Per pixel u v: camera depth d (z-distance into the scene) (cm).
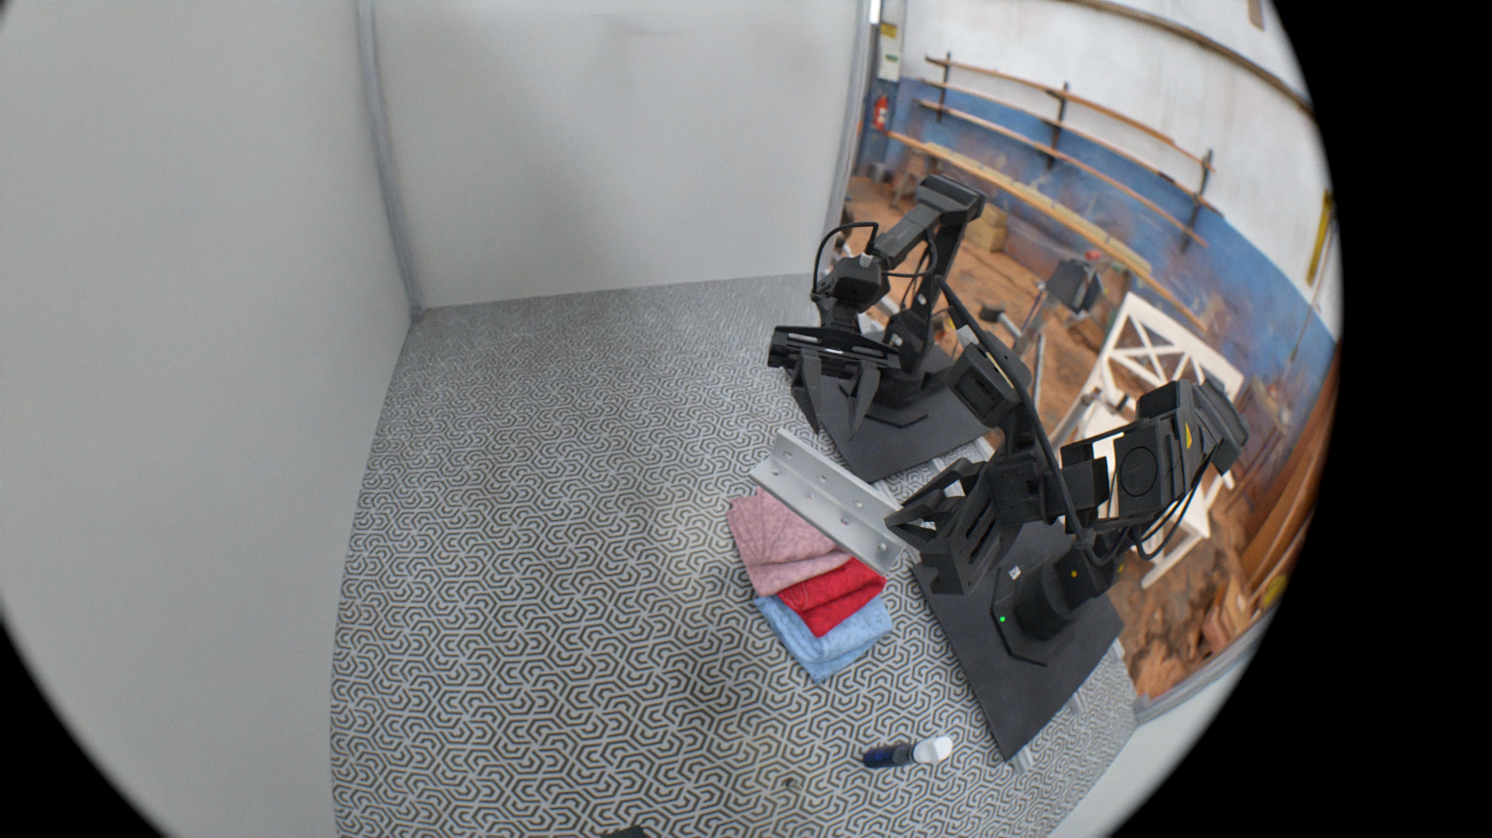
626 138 95.0
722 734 34.0
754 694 38.3
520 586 51.1
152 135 20.1
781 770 28.8
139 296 20.4
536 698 37.8
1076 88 213.7
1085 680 22.1
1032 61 253.0
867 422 73.4
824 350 43.9
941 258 63.3
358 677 35.2
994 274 305.3
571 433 75.6
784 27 85.3
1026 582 37.6
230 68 30.3
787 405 81.5
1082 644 26.7
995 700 26.8
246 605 25.5
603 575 53.4
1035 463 16.6
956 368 20.1
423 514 59.2
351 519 55.4
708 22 82.6
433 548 54.5
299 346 50.0
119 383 17.0
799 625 44.1
